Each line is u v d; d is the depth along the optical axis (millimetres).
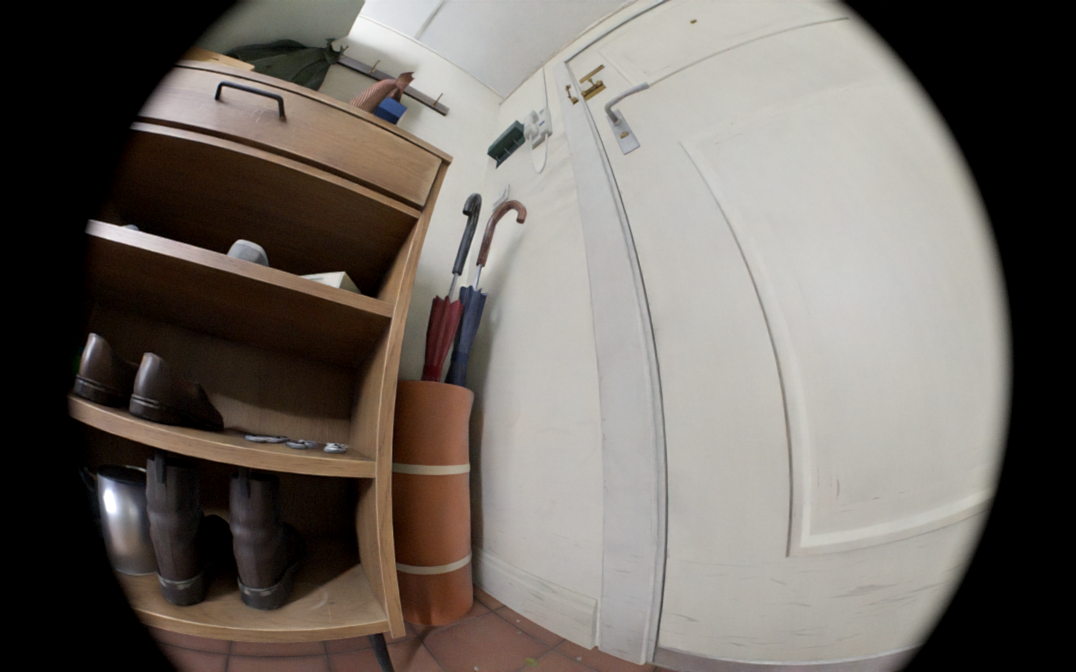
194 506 106
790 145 196
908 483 78
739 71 235
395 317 294
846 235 156
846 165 136
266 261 217
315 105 194
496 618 358
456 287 782
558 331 476
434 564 348
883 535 83
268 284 185
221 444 126
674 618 223
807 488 169
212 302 180
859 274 148
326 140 219
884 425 117
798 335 207
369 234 353
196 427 160
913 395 92
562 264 503
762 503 203
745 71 225
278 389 367
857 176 128
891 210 99
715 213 295
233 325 250
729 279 277
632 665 215
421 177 340
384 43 602
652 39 406
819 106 138
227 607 78
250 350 330
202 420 170
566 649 271
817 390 183
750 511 210
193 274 124
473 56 969
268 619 103
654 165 381
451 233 802
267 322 262
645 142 401
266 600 118
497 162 911
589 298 439
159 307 135
